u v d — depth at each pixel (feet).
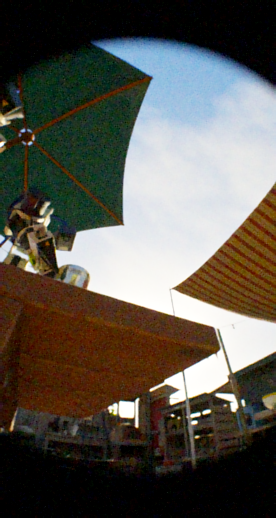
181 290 7.223
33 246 1.305
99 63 3.030
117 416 14.123
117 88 3.391
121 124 3.762
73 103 3.748
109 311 0.671
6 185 4.920
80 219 5.247
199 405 10.492
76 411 1.791
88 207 5.113
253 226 5.079
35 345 0.756
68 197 5.054
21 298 0.560
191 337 0.757
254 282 5.949
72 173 4.801
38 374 1.013
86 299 0.663
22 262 2.182
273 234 4.990
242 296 6.473
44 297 0.596
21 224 1.505
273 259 5.348
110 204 4.975
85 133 4.091
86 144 4.228
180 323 0.784
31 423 13.329
